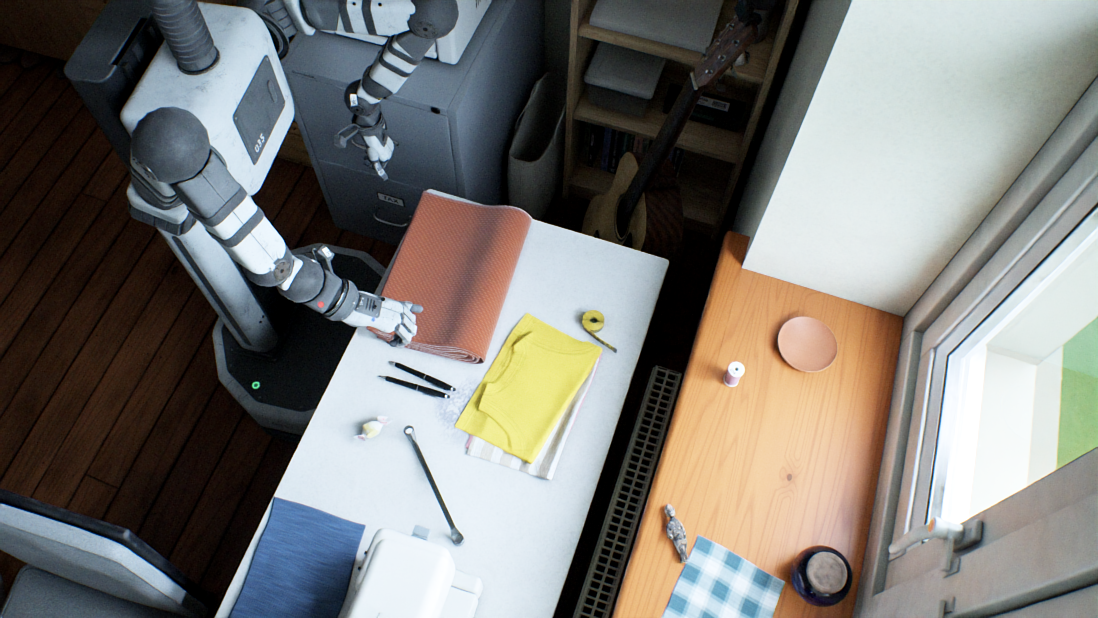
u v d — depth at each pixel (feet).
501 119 7.408
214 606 6.599
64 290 8.006
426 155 6.739
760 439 4.368
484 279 5.052
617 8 6.571
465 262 5.180
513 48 7.074
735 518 4.164
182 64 4.067
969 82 3.217
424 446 4.754
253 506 7.011
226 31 4.252
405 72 4.863
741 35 4.926
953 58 3.150
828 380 4.535
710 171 8.428
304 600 4.318
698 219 8.142
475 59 6.382
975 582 2.757
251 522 6.943
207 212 3.277
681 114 5.492
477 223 5.325
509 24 6.741
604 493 7.117
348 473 4.669
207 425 7.357
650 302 5.223
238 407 7.446
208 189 3.241
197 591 5.004
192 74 4.098
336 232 8.364
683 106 5.463
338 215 8.155
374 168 5.721
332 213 8.162
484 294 5.003
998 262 3.625
